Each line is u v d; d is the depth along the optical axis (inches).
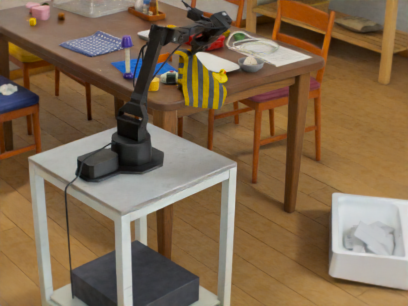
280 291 118.94
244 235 133.85
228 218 100.58
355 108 187.69
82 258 126.26
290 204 139.98
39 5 150.92
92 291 102.84
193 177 94.02
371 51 229.34
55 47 131.70
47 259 104.34
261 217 139.53
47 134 170.50
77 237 132.09
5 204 141.79
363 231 124.95
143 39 136.34
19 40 138.38
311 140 170.16
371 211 134.48
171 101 109.93
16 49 165.82
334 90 198.57
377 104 190.48
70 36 137.55
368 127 177.34
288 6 156.85
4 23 145.08
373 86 202.05
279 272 123.69
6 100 138.64
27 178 151.37
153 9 147.05
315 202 144.82
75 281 105.44
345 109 186.95
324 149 166.06
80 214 139.20
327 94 195.85
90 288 102.98
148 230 134.77
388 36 197.89
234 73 121.05
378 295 117.99
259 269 124.41
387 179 153.75
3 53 152.88
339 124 178.56
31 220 136.84
